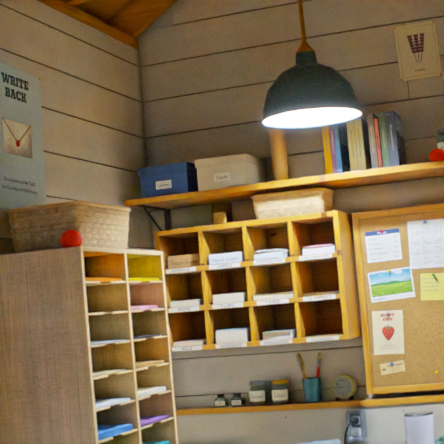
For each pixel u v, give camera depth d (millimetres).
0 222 2763
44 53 3103
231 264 3365
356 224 3387
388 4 3474
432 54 3408
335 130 3315
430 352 3281
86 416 2475
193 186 3485
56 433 2503
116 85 3588
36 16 3076
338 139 3310
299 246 3370
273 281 3562
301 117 3120
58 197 3106
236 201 3637
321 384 3488
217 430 3529
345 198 3494
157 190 3479
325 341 3491
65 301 2512
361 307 3366
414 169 3143
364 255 3378
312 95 2835
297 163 3562
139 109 3759
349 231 3383
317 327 3481
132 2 3773
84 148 3299
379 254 3359
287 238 3552
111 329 2744
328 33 3547
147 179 3495
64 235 2564
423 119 3410
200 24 3723
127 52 3710
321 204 3309
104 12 3725
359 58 3501
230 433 3511
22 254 2564
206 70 3704
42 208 2651
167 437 2942
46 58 3113
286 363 3537
